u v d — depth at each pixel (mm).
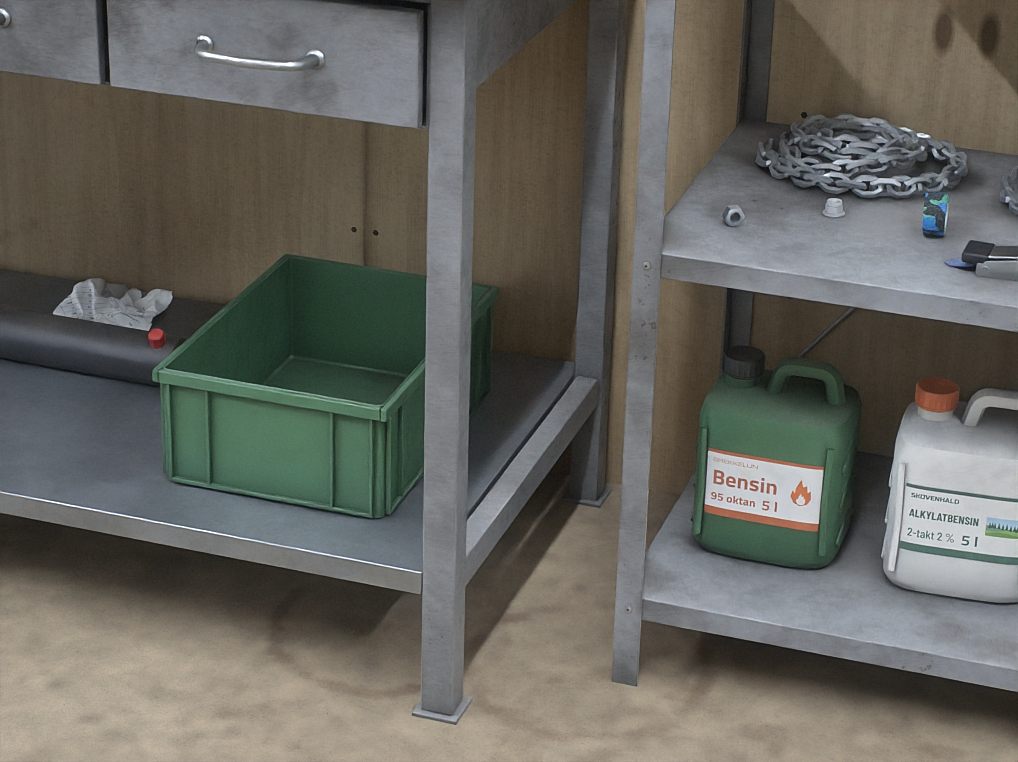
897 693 3023
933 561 2969
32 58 2752
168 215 3564
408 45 2599
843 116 3107
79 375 3328
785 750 2904
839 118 3100
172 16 2675
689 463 3452
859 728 2951
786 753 2898
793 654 3099
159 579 3224
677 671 3055
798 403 2998
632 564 2955
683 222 2873
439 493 2823
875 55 3137
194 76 2695
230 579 3229
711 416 2998
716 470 3017
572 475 3436
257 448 3000
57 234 3638
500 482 3082
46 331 3312
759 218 2891
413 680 3020
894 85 3144
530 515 3410
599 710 2971
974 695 3023
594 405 3364
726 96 3222
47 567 3245
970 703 3007
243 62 2617
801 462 2976
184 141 3508
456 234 2685
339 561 2904
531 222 3384
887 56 3132
